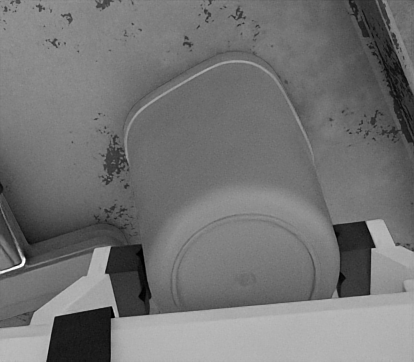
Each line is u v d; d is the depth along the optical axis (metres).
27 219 0.265
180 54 0.234
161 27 0.229
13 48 0.232
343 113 0.245
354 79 0.239
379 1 0.198
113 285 0.181
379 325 0.132
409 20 1.013
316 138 0.250
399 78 0.221
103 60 0.235
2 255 0.247
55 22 0.228
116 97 0.241
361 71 0.238
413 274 0.160
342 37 0.232
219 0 0.225
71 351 0.134
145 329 0.141
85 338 0.138
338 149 0.252
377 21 0.210
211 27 0.230
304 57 0.235
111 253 0.188
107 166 0.254
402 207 0.265
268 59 0.235
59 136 0.248
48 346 0.141
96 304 0.177
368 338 0.129
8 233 0.249
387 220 0.268
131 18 0.228
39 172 0.255
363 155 0.254
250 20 0.229
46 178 0.256
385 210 0.265
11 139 0.248
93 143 0.250
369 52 0.234
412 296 0.139
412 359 0.123
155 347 0.136
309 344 0.130
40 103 0.242
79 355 0.132
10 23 0.228
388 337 0.129
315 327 0.134
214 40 0.232
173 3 0.226
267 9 0.227
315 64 0.236
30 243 0.270
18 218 0.264
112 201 0.262
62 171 0.255
